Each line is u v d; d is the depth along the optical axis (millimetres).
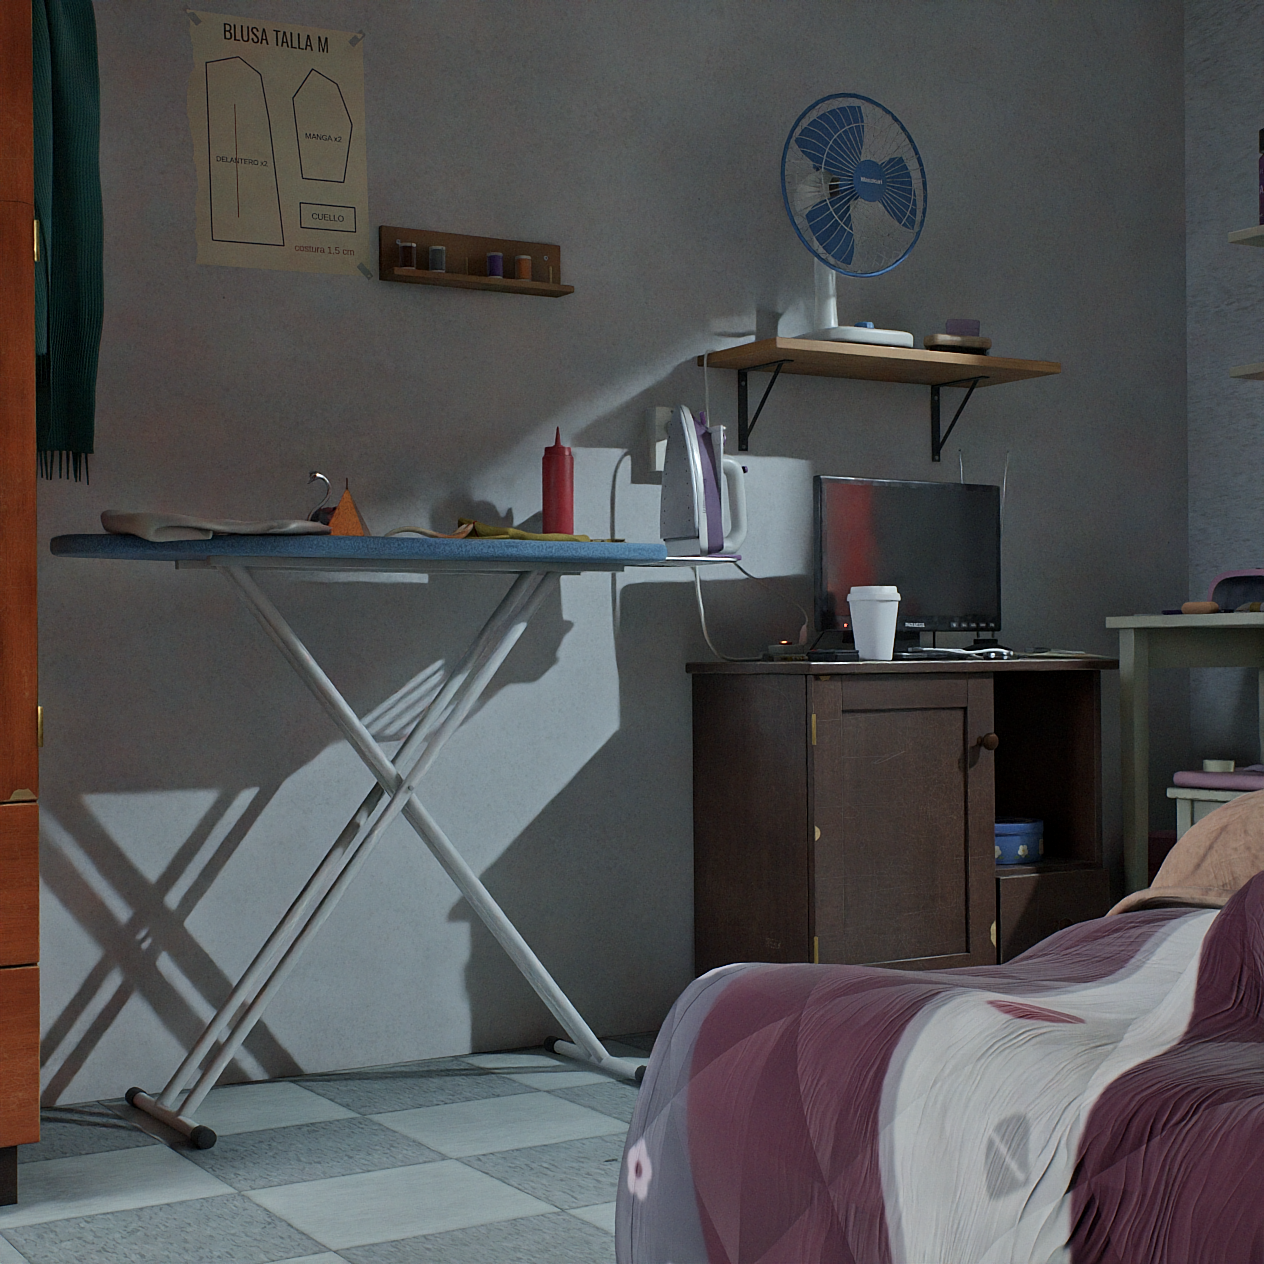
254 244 3210
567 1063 3305
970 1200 880
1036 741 3787
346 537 2872
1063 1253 812
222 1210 2445
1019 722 3827
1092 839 3662
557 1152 2713
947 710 3460
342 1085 3152
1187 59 4304
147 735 3111
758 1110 1027
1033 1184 833
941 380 3866
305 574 3250
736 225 3699
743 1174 1032
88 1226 2383
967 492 3678
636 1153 1117
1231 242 4012
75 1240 2326
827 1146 978
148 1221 2401
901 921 3403
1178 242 4297
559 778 3491
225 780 3175
